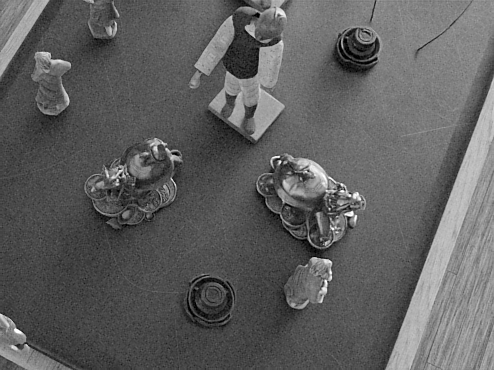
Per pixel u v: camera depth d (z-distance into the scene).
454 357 1.678
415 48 1.229
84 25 1.243
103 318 1.068
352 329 1.064
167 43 1.231
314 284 0.963
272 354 1.051
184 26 1.243
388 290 1.084
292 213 1.111
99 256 1.101
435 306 1.719
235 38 0.986
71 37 1.235
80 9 1.254
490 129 1.248
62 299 1.078
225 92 1.139
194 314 1.055
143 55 1.223
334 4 1.259
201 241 1.110
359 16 1.251
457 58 1.223
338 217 1.100
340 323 1.067
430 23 1.246
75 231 1.115
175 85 1.203
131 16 1.250
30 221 1.120
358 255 1.103
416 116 1.185
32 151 1.161
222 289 1.037
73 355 1.054
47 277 1.089
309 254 1.103
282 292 1.082
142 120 1.181
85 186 1.112
